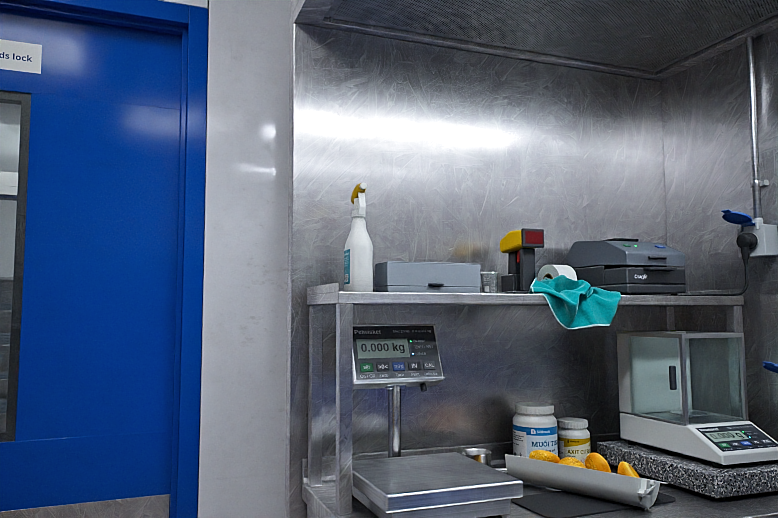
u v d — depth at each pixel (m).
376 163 1.780
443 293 1.481
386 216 1.778
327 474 1.636
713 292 1.903
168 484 1.678
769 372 1.772
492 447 1.808
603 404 1.985
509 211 1.921
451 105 1.879
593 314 1.600
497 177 1.915
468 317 1.843
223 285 1.714
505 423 1.859
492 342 1.865
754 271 1.823
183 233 1.712
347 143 1.754
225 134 1.747
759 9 1.696
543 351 1.924
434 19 1.737
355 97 1.773
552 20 1.747
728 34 1.844
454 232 1.849
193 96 1.723
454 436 1.798
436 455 1.543
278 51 1.819
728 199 1.909
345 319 1.395
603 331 2.007
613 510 1.387
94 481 1.618
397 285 1.575
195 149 1.714
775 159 1.774
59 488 1.590
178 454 1.640
